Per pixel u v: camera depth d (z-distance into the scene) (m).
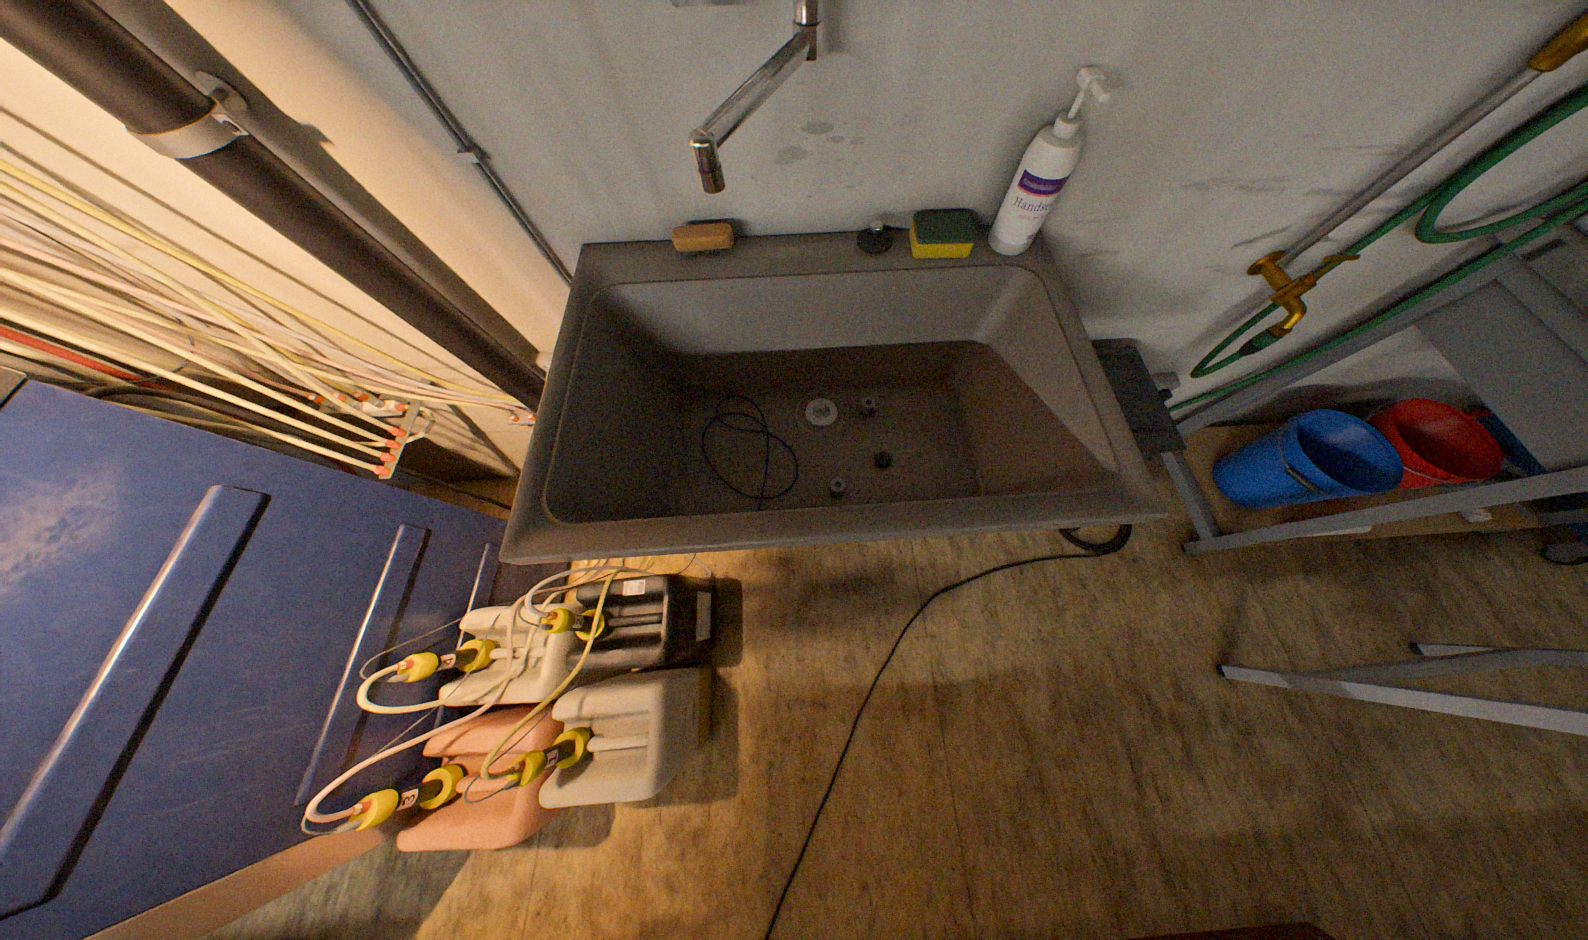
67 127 0.407
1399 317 0.782
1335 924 0.921
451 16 0.353
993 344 0.632
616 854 0.974
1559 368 0.628
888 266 0.545
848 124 0.451
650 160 0.473
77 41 0.296
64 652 0.407
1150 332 0.855
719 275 0.538
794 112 0.437
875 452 0.681
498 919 0.927
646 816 1.005
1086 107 0.452
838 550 1.283
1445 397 1.286
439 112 0.407
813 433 0.696
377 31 0.350
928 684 1.125
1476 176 0.527
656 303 0.560
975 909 0.933
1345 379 1.121
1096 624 1.190
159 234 0.515
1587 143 0.530
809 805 1.013
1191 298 0.763
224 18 0.345
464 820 0.709
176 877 0.467
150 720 0.456
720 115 0.281
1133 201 0.565
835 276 0.543
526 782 0.629
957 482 0.657
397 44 0.367
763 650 1.162
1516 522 1.175
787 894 0.944
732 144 0.462
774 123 0.446
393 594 0.719
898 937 0.913
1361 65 0.432
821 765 1.048
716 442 0.689
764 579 1.246
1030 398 0.549
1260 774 1.038
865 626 1.189
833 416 0.707
